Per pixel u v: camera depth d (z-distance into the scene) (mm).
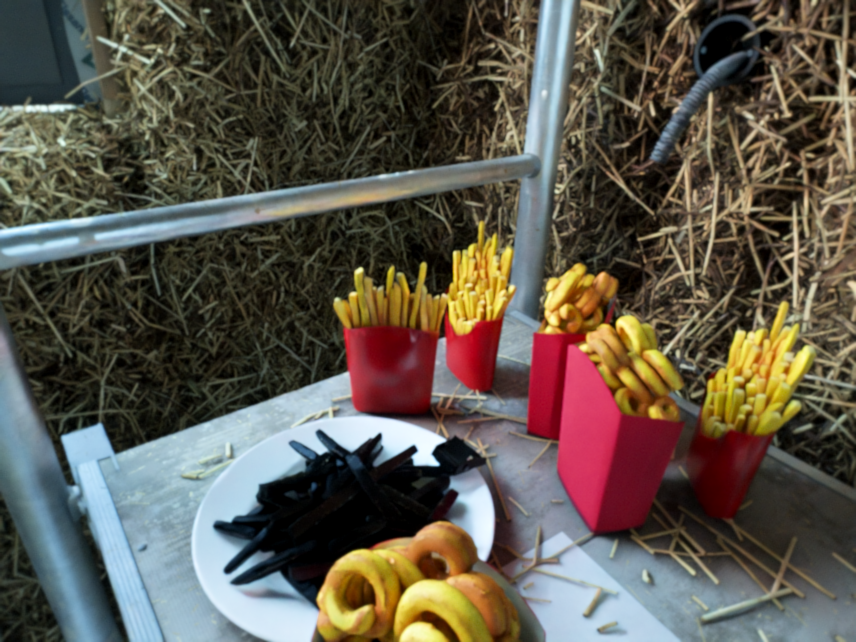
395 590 249
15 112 895
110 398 1014
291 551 415
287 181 1012
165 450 560
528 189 784
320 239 1141
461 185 697
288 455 533
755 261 726
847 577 455
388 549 276
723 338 764
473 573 257
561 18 681
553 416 570
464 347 644
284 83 956
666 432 423
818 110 613
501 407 640
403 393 599
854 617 424
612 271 876
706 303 748
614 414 420
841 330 629
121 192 922
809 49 586
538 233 808
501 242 989
